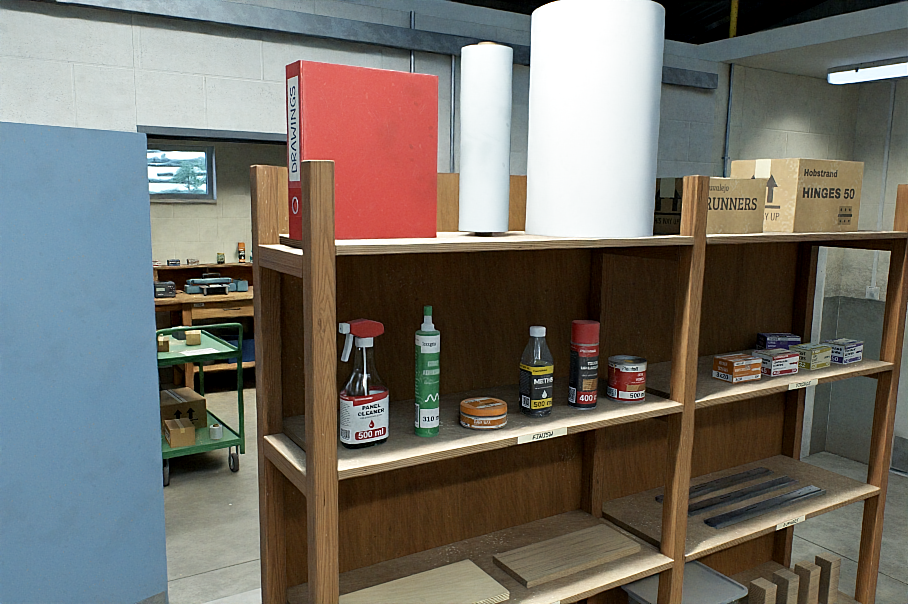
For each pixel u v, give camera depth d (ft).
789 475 7.816
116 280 8.583
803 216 6.560
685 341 5.683
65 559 8.462
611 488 7.091
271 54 9.529
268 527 5.132
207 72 9.152
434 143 4.757
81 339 8.338
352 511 5.639
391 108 4.561
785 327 8.186
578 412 5.473
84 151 8.144
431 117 4.720
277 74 9.604
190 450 14.874
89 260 8.314
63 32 8.295
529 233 5.575
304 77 4.240
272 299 4.922
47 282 7.985
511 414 5.399
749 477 7.647
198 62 9.081
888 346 7.345
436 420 4.873
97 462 8.637
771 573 8.355
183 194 22.762
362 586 5.471
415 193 4.733
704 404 5.867
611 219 5.201
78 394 8.377
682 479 5.868
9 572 7.996
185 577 11.386
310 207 3.953
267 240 4.849
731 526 6.570
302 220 4.071
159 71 8.866
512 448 6.379
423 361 4.781
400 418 5.263
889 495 14.958
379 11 10.216
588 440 6.737
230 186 23.102
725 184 6.001
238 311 21.694
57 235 8.014
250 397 21.510
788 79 14.990
